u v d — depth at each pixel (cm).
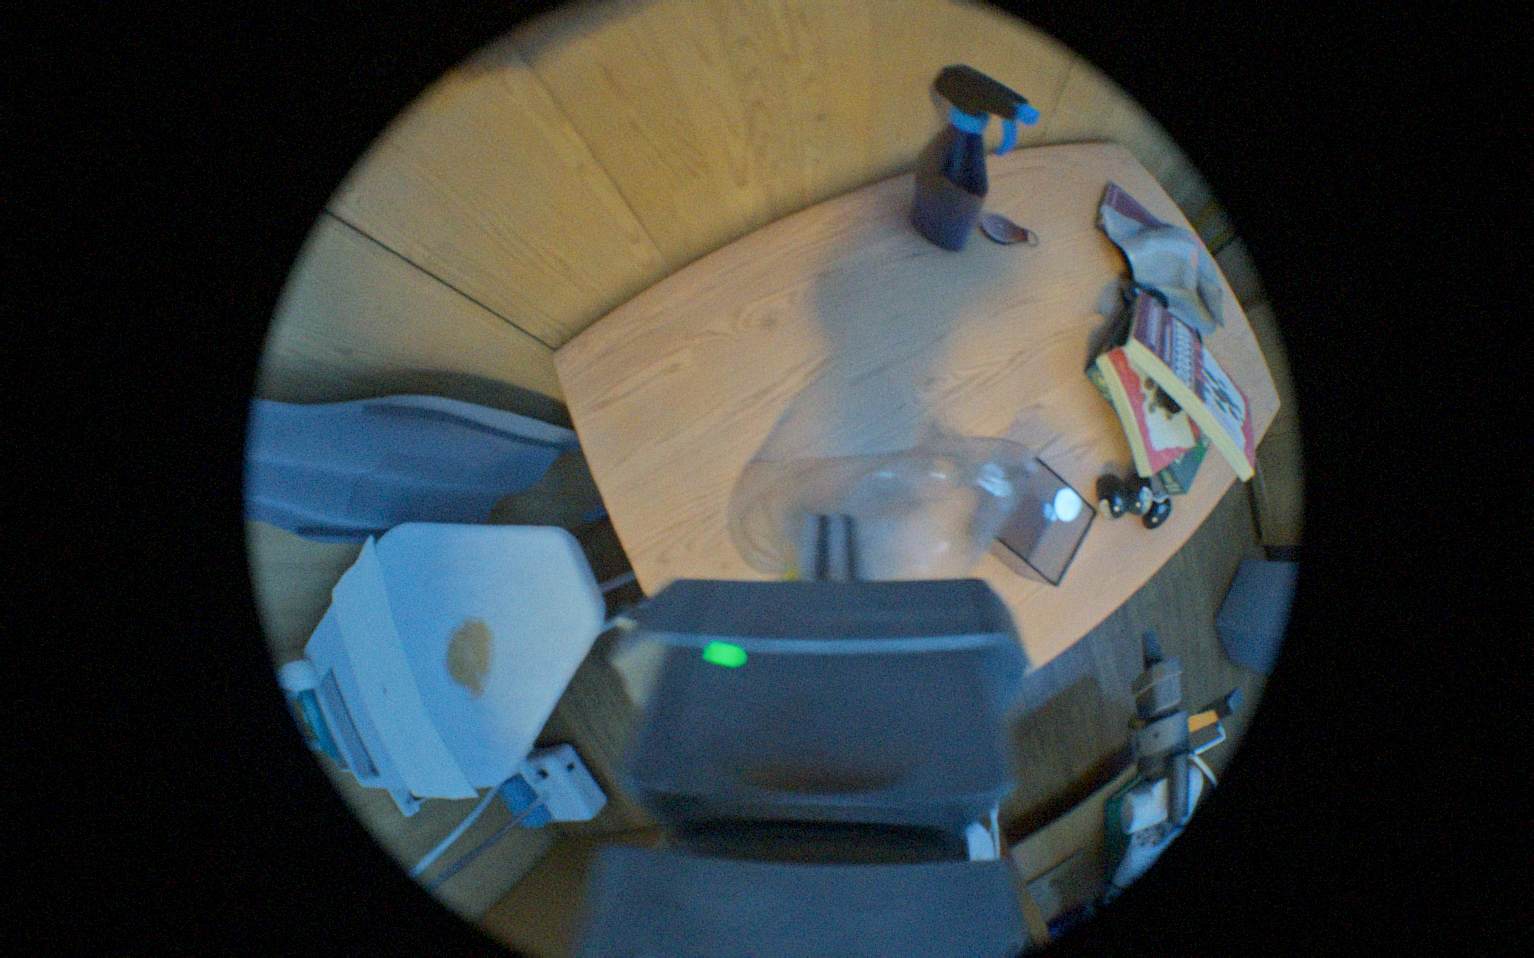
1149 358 26.0
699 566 40.8
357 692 45.9
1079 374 36.7
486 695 40.4
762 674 9.2
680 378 42.4
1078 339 36.9
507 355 41.9
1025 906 55.9
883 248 40.5
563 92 16.8
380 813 56.1
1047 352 37.4
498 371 43.4
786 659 9.5
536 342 43.2
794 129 30.5
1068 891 76.2
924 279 39.7
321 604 55.4
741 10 14.9
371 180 12.0
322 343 19.6
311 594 48.8
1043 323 37.6
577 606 39.2
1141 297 29.2
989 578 37.0
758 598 11.1
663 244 39.8
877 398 39.6
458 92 11.2
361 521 40.5
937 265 39.6
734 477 40.9
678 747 7.5
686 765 7.1
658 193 32.4
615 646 129.7
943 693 8.1
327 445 25.8
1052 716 108.1
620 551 131.5
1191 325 28.7
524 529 40.9
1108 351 33.1
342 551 48.5
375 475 36.7
